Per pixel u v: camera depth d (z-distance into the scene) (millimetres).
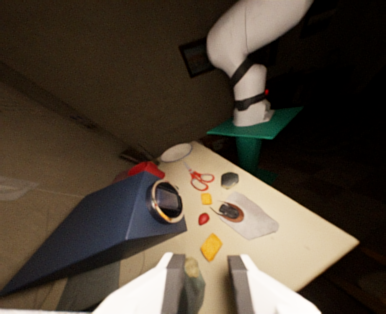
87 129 696
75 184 400
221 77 1053
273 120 384
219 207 191
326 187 745
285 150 1187
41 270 91
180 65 854
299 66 1374
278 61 1198
